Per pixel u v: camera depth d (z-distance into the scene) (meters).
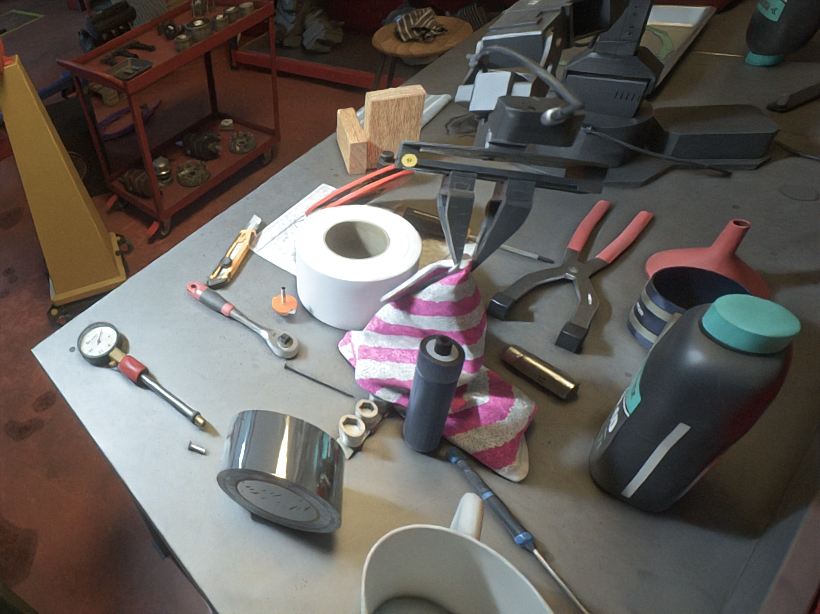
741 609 0.367
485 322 0.509
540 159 0.423
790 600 0.344
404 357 0.556
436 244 0.752
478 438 0.516
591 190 0.412
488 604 0.389
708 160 0.731
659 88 0.892
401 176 0.707
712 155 0.729
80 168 2.561
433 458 0.536
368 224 0.686
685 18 1.007
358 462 0.553
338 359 0.654
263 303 0.758
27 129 1.561
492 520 0.482
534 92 0.416
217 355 0.708
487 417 0.511
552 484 0.491
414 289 0.530
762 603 0.346
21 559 1.346
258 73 3.252
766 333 0.343
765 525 0.430
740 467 0.464
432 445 0.527
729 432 0.368
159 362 0.725
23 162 1.616
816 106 0.766
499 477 0.507
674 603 0.409
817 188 0.660
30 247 2.440
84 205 1.721
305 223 0.717
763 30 0.833
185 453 0.612
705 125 0.727
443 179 0.482
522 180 0.432
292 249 0.823
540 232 0.723
